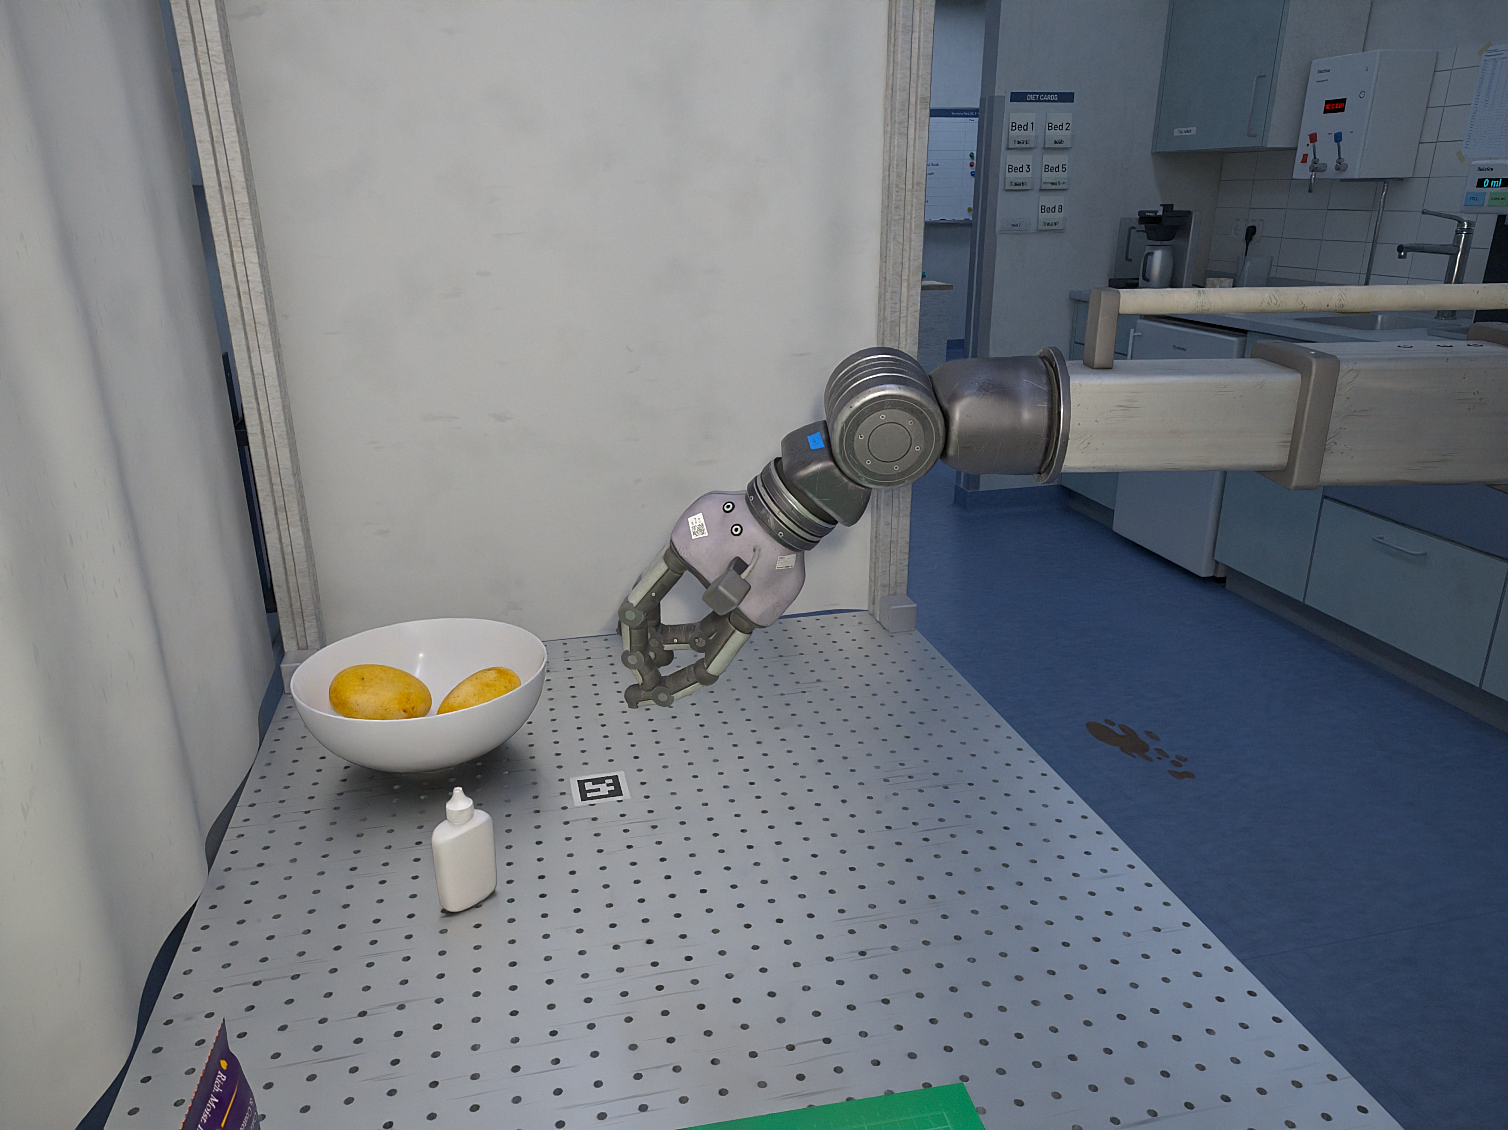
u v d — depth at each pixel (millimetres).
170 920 834
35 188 692
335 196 1141
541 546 1314
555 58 1148
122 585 773
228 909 859
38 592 647
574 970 788
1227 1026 737
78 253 775
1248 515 3455
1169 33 4042
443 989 771
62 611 689
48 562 674
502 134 1161
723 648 716
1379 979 1892
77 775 676
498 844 938
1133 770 2551
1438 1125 1607
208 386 1098
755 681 1242
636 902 862
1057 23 3951
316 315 1175
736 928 831
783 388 1326
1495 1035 1774
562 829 959
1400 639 2929
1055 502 4604
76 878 659
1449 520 2747
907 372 645
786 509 669
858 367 656
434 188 1169
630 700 746
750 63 1200
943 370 667
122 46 916
